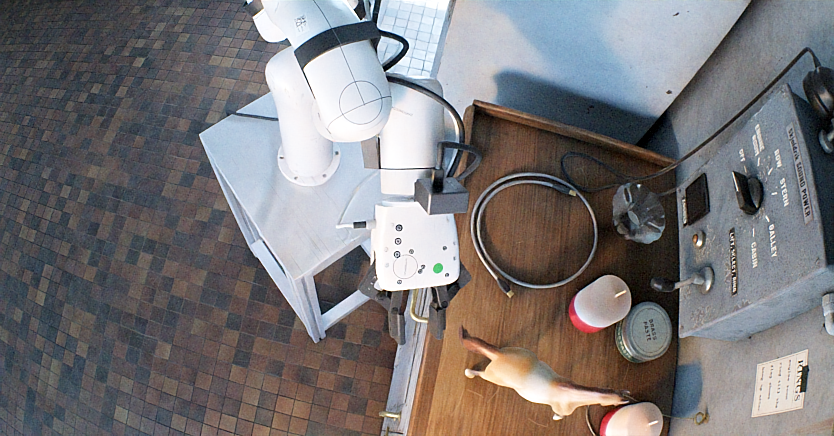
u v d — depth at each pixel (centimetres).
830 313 36.3
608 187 84.1
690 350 71.0
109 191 165.9
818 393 36.9
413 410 67.1
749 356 54.6
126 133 176.0
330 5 48.0
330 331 158.3
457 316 72.9
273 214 94.4
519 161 84.2
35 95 178.0
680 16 68.8
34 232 154.5
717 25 67.1
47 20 197.1
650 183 86.4
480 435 66.4
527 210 80.8
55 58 187.3
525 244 78.5
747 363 54.5
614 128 101.7
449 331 71.9
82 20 198.0
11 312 140.3
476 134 85.2
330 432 145.7
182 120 181.0
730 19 64.6
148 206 166.0
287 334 156.1
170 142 176.8
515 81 95.9
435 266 59.8
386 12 213.7
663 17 70.5
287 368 151.9
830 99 36.1
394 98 55.4
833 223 35.0
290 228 93.8
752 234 46.7
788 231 39.7
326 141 89.2
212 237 165.0
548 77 92.6
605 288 67.3
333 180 98.6
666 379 72.2
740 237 49.1
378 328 160.6
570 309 74.1
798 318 45.6
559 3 75.0
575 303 72.6
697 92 83.1
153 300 153.6
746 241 47.7
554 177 83.3
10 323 138.5
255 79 191.8
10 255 148.7
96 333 145.4
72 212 160.4
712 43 71.3
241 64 194.1
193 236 164.2
